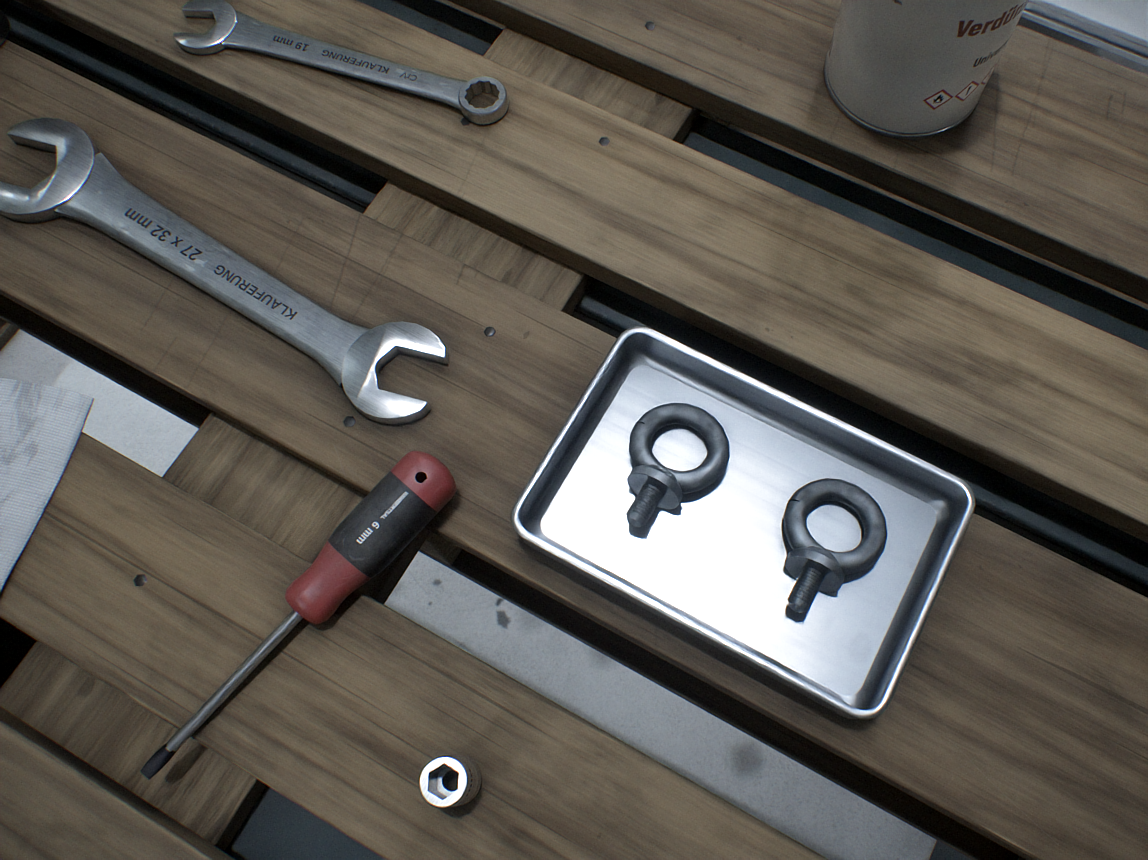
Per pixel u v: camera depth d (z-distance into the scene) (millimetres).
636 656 593
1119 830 445
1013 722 462
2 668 517
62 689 491
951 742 459
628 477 486
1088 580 487
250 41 606
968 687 468
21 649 520
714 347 583
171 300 548
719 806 449
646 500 475
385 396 514
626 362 526
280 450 538
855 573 485
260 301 537
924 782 453
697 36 614
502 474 509
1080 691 467
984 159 579
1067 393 524
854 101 576
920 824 558
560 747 459
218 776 476
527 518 491
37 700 490
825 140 585
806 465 506
